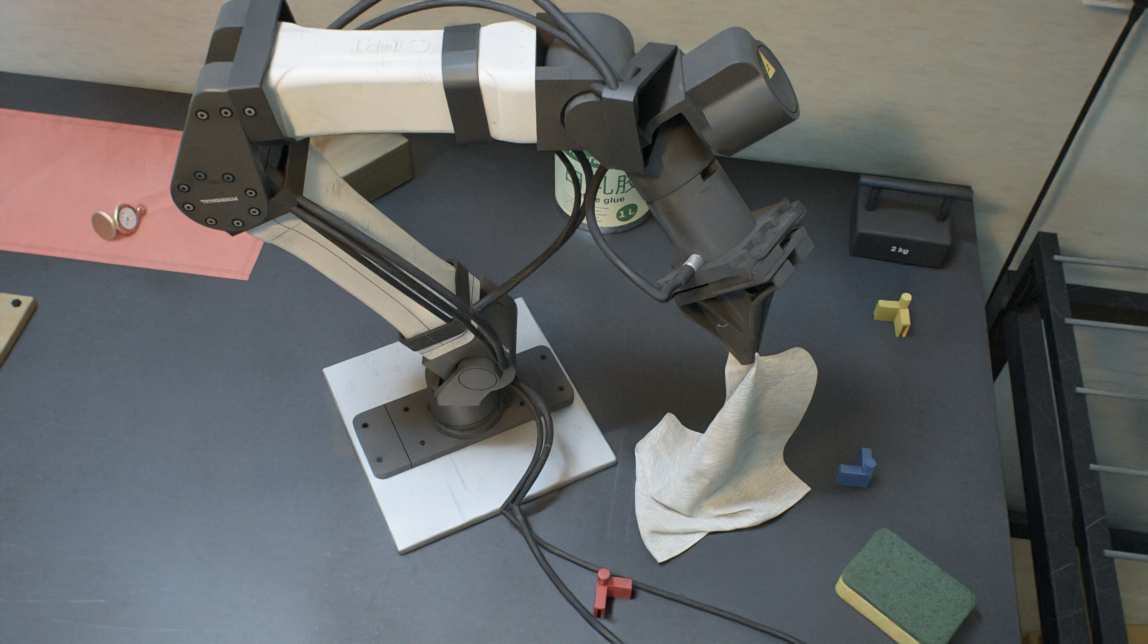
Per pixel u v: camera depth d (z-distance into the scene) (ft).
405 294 2.503
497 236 3.677
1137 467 5.197
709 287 2.388
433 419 3.133
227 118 2.059
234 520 2.992
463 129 2.152
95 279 3.525
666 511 2.985
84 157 3.877
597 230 2.321
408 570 2.908
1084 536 2.897
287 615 2.823
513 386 2.949
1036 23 3.344
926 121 3.716
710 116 2.163
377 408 3.154
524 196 3.799
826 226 3.736
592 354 3.372
